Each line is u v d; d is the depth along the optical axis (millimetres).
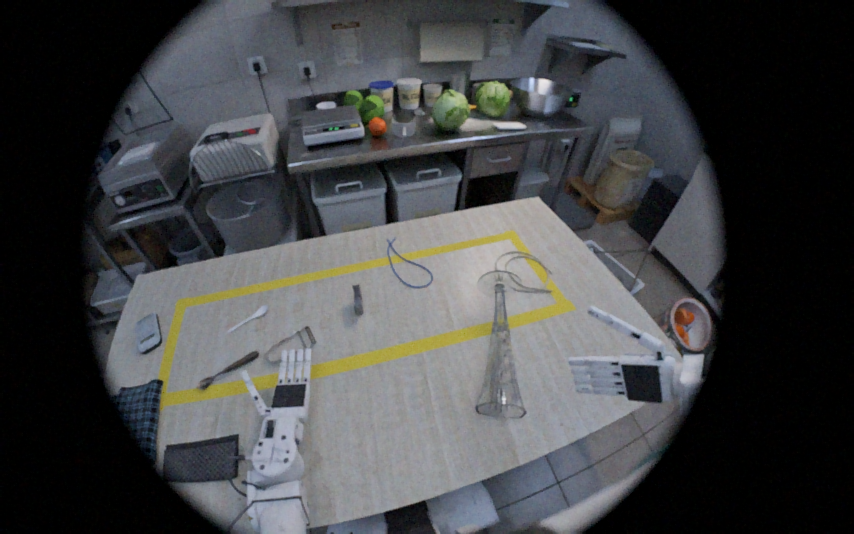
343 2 1281
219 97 1423
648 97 2075
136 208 1221
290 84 1488
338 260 1002
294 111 1577
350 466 571
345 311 852
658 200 1886
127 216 1211
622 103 2096
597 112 2108
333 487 542
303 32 1331
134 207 1214
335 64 1480
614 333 768
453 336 785
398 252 1023
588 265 955
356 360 743
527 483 1066
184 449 568
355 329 808
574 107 1925
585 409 631
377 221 1528
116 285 1553
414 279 933
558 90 1524
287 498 420
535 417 628
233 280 947
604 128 2092
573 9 1513
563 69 1799
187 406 650
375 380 705
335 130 1250
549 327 794
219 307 869
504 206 1203
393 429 624
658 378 373
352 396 678
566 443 583
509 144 1425
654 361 379
